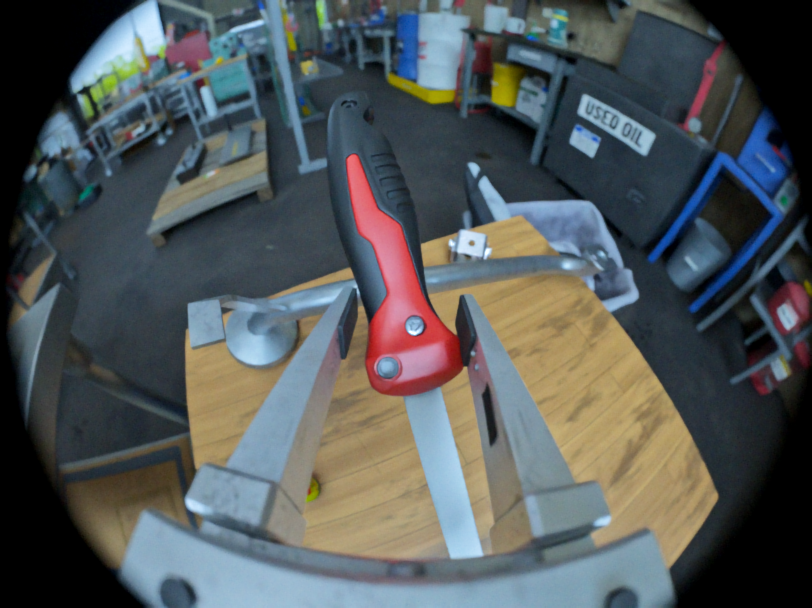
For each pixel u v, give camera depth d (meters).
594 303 0.362
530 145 2.045
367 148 0.126
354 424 0.271
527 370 0.306
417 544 0.201
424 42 2.201
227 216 1.461
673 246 1.357
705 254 0.941
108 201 1.870
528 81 1.753
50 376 0.116
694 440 0.699
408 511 0.221
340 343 0.107
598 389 0.288
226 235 1.357
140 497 0.395
